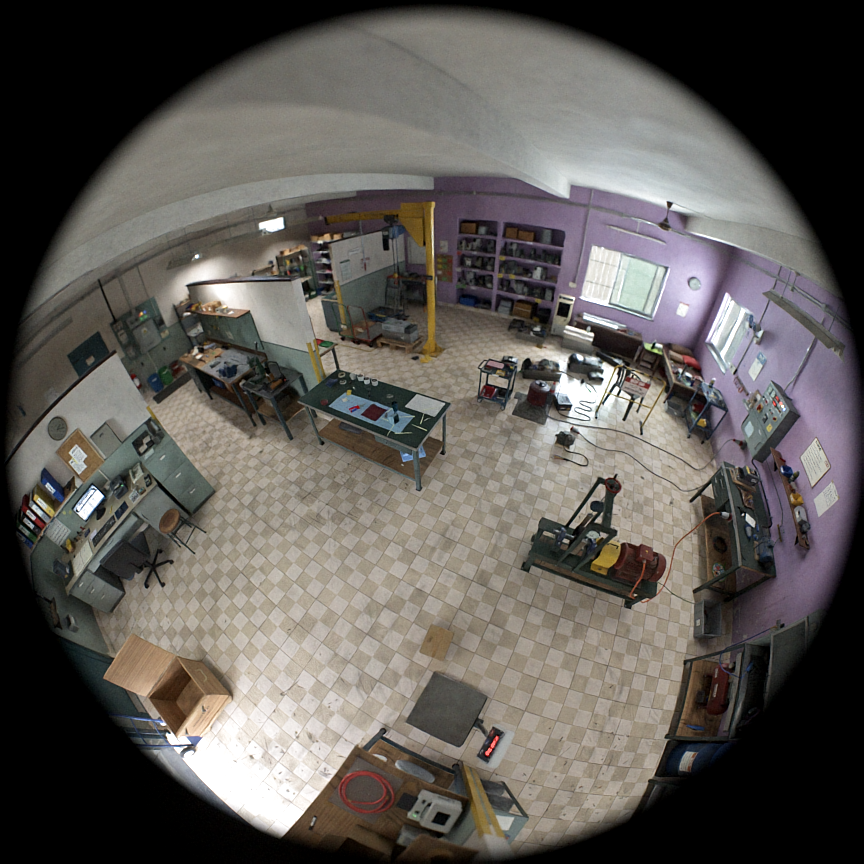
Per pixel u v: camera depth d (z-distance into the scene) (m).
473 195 5.092
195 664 1.560
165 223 1.661
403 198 5.752
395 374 4.988
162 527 2.271
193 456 3.645
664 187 1.814
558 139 1.312
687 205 2.249
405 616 2.298
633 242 4.229
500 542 2.806
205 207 1.953
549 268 5.889
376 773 0.918
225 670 1.751
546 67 0.417
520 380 4.831
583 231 4.610
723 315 3.747
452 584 2.512
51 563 1.253
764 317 2.327
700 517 2.777
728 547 2.231
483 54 0.396
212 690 1.398
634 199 3.652
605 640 2.006
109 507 2.036
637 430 3.933
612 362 5.271
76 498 1.695
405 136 0.717
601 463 3.498
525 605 2.334
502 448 3.725
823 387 1.206
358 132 0.607
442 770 1.224
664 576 2.346
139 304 4.078
